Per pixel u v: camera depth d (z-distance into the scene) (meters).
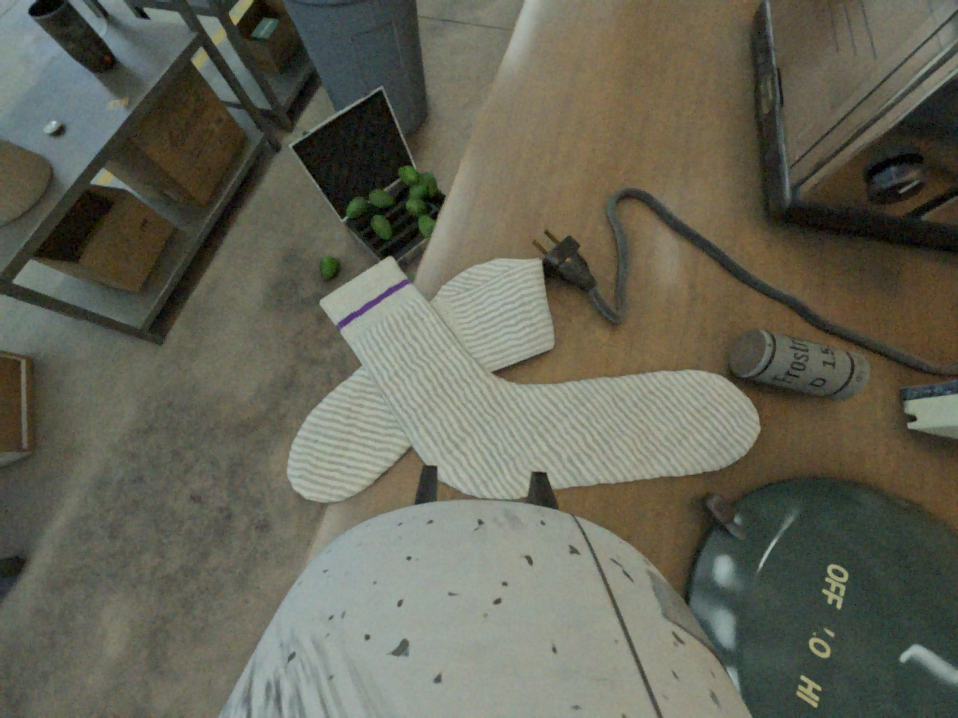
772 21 0.286
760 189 0.263
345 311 0.235
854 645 0.136
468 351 0.218
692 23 0.329
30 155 0.870
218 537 1.013
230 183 1.324
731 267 0.237
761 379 0.198
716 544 0.177
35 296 0.863
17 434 1.104
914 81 0.163
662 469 0.196
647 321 0.231
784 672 0.142
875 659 0.131
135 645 0.931
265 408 1.134
